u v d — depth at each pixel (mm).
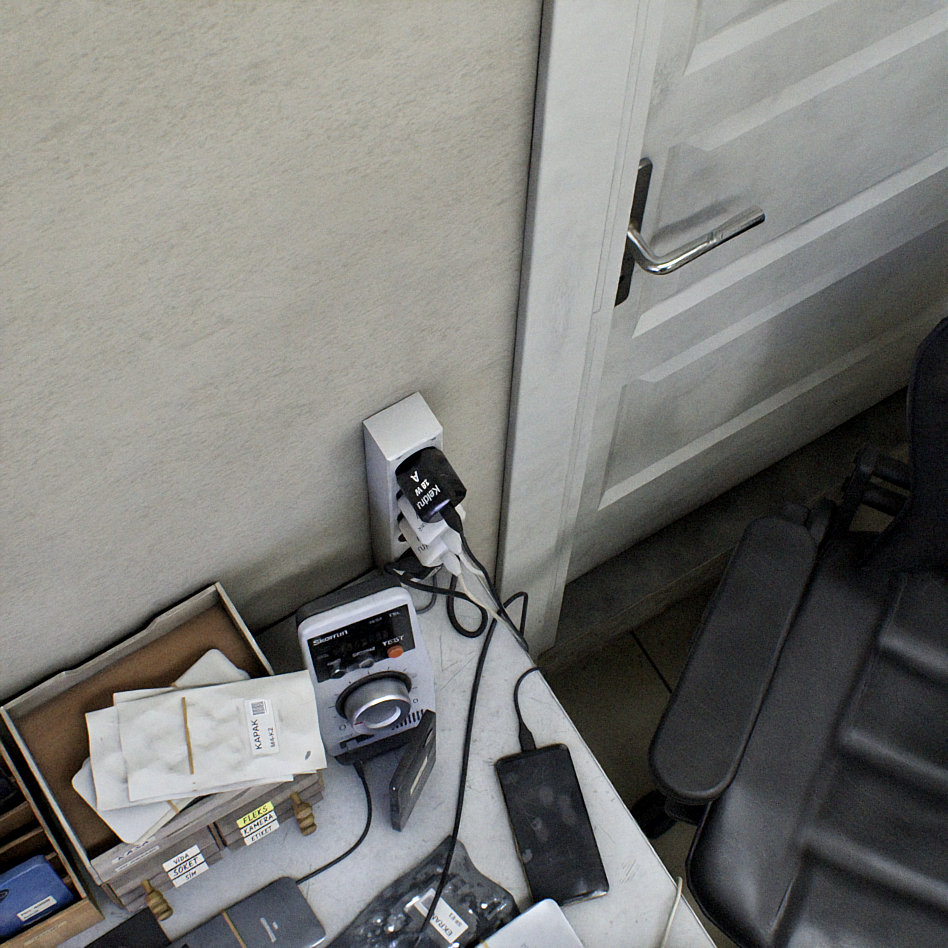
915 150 1982
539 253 1505
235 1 1055
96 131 1084
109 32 1016
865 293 2278
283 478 1634
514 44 1256
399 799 1714
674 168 1721
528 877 1810
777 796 2078
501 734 1871
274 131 1187
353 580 1938
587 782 1855
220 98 1125
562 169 1407
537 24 1250
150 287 1259
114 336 1286
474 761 1861
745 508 2643
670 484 2470
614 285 1671
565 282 1578
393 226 1374
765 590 2007
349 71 1177
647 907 1811
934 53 1799
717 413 2345
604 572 2604
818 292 2183
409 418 1626
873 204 2041
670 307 1981
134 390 1363
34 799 1715
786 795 2082
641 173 1647
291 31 1108
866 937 2051
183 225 1219
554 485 1984
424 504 1629
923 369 1815
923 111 1905
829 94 1747
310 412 1556
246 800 1718
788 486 2656
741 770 2075
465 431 1772
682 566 2609
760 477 2660
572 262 1553
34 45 990
